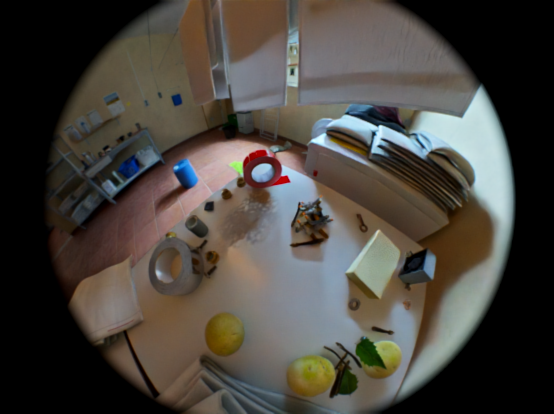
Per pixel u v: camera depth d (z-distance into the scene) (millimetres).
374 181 286
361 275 173
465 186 97
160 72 972
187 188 1357
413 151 184
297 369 75
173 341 96
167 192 1339
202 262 211
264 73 373
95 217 904
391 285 174
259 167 424
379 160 276
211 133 2750
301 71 274
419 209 217
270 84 402
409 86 113
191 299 163
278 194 343
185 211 1153
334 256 234
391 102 172
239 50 330
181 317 134
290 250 245
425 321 93
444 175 157
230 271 211
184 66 1229
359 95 220
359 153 319
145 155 1447
